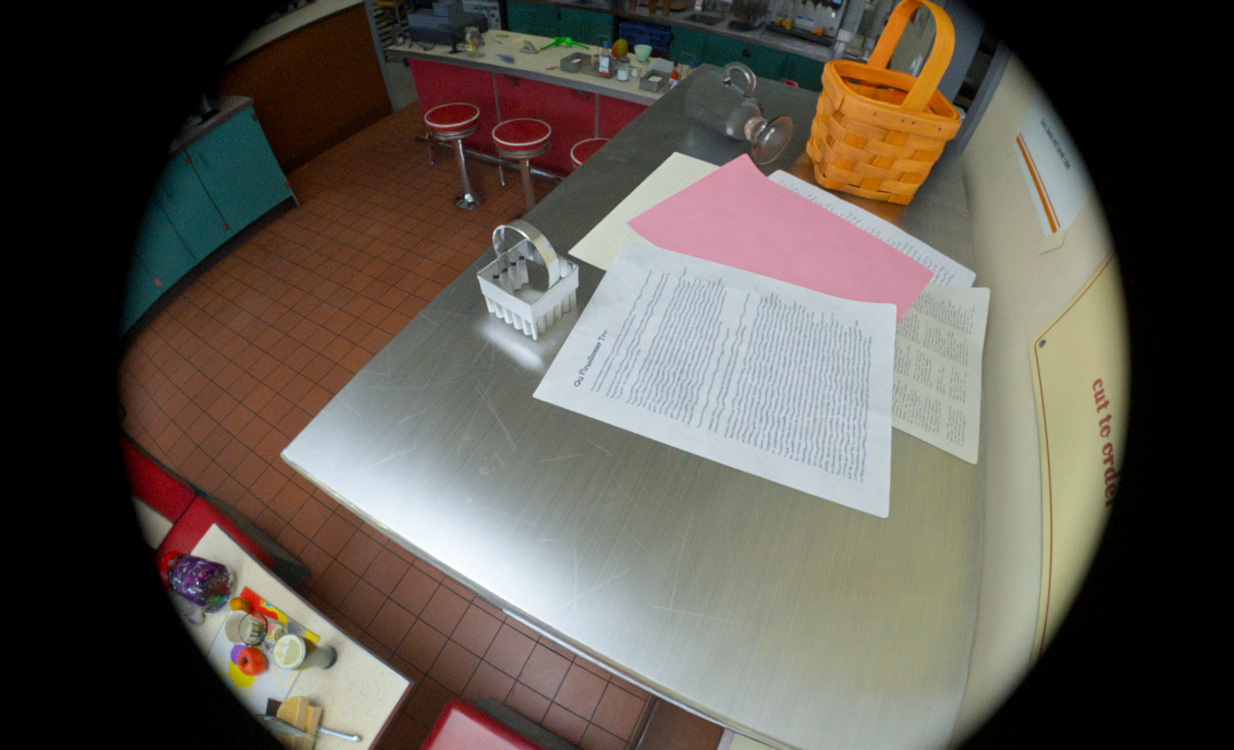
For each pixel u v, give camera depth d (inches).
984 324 16.12
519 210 124.41
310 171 134.67
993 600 10.85
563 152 121.90
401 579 66.53
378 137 148.63
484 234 117.30
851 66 20.83
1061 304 12.80
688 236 18.57
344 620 62.10
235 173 99.06
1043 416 11.84
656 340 15.14
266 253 109.98
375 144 145.50
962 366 15.23
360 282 104.60
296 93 123.65
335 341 93.54
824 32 128.93
